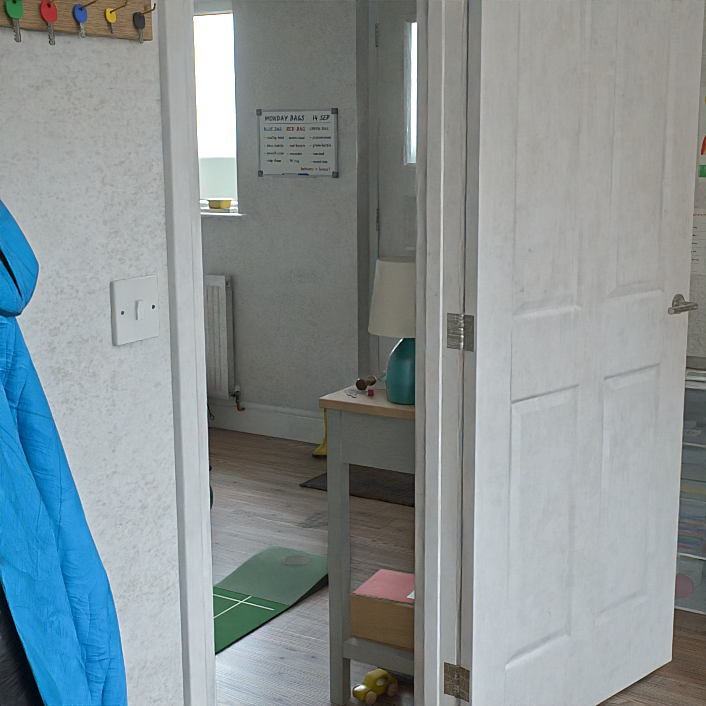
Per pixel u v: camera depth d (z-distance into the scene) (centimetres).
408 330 261.1
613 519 282.7
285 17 508.1
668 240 282.7
